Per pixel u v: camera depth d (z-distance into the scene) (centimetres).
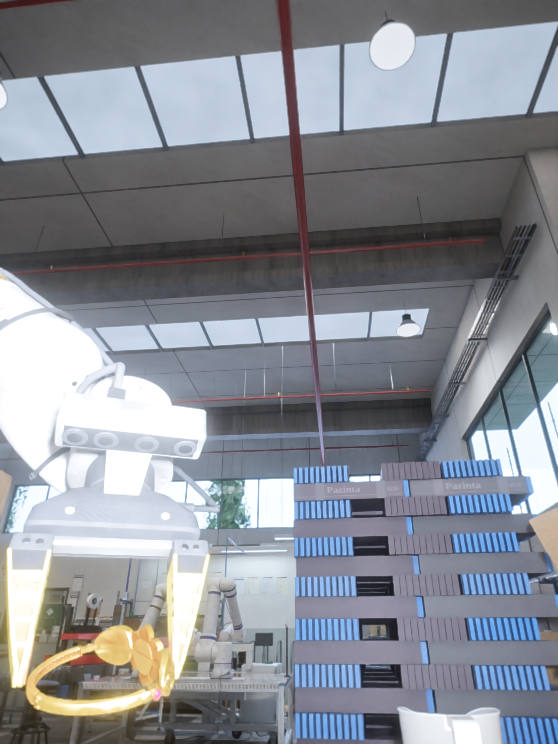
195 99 539.8
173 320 900.6
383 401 1203.5
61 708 21.8
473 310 819.0
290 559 918.1
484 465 160.1
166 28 467.5
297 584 150.1
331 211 669.4
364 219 682.3
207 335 948.4
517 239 570.1
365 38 475.5
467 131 563.3
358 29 468.4
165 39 476.1
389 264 665.3
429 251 681.7
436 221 685.7
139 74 506.8
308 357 1020.9
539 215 557.4
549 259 538.3
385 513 157.8
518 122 553.5
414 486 159.9
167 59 492.6
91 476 34.3
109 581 931.9
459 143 577.0
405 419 1190.3
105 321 903.3
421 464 163.0
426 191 639.4
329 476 164.6
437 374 1087.8
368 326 921.1
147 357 1020.4
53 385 42.0
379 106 547.1
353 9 453.4
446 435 1049.8
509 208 643.7
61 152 598.8
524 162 590.6
